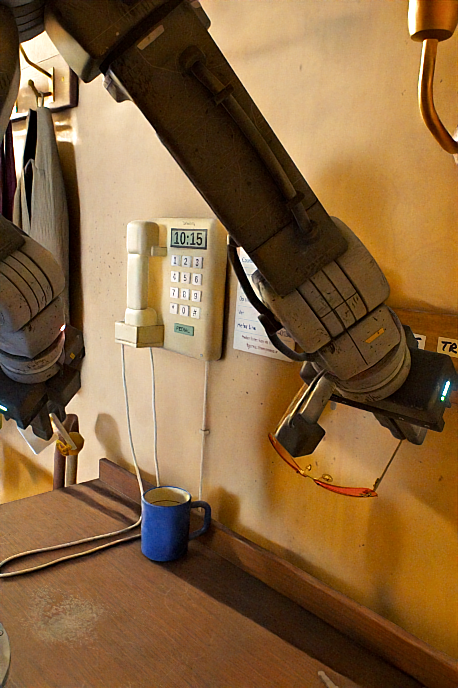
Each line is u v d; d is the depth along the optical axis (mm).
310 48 786
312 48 784
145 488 1078
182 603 807
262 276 347
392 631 708
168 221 979
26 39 316
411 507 726
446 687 661
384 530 757
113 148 1153
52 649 707
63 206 1240
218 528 934
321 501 831
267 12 836
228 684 666
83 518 1034
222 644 730
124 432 1203
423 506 714
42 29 316
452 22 483
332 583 828
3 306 471
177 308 974
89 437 1313
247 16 865
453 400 657
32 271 487
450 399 659
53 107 1275
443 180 664
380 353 388
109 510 1069
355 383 404
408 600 740
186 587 845
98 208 1211
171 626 759
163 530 895
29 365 552
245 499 948
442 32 486
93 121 1199
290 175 309
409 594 738
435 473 698
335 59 758
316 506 838
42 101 1246
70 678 663
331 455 811
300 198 305
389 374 406
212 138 298
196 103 291
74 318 1323
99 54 276
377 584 772
